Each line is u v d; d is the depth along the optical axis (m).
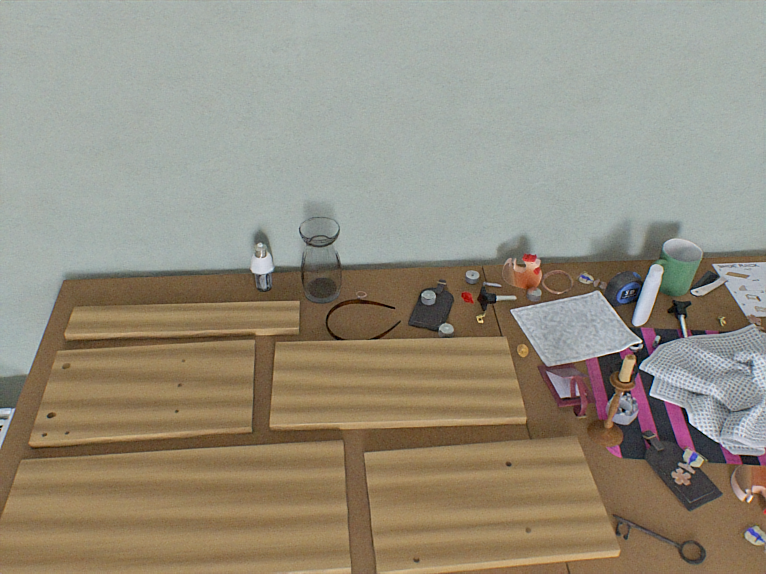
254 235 1.588
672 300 1.519
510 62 1.379
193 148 1.443
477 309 1.541
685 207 1.629
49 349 1.433
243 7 1.277
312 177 1.506
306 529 1.135
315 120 1.424
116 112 1.383
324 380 1.362
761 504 1.206
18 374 1.800
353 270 1.628
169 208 1.528
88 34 1.287
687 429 1.314
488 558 1.105
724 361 1.394
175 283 1.584
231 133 1.429
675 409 1.347
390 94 1.402
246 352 1.411
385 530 1.136
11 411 1.649
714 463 1.264
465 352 1.422
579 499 1.184
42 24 1.271
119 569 1.082
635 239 1.676
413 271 1.630
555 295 1.579
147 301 1.540
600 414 1.335
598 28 1.350
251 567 1.088
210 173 1.482
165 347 1.417
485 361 1.406
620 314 1.538
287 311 1.499
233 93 1.376
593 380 1.396
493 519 1.154
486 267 1.645
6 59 1.305
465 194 1.561
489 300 1.531
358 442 1.281
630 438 1.296
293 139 1.447
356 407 1.316
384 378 1.368
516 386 1.360
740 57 1.410
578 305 1.550
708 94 1.455
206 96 1.376
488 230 1.628
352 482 1.220
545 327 1.499
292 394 1.335
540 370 1.409
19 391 1.838
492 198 1.573
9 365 1.778
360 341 1.439
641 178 1.570
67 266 1.603
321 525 1.141
